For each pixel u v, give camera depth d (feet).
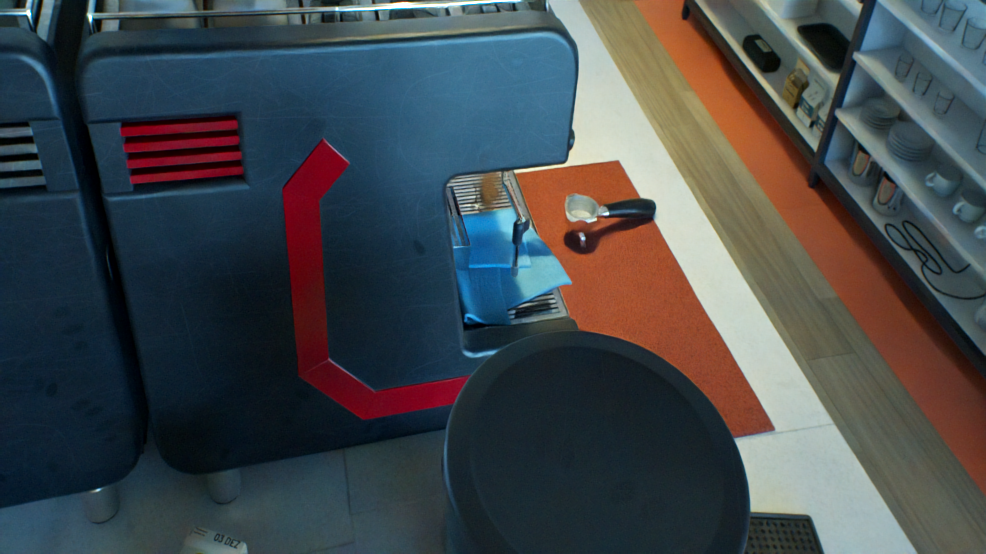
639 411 1.741
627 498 1.599
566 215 5.559
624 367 1.820
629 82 13.343
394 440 4.532
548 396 1.751
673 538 1.550
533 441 1.671
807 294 10.300
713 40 13.854
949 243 10.389
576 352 1.837
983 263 9.202
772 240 10.944
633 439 1.692
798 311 10.092
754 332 5.265
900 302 10.310
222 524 4.146
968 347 9.384
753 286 10.335
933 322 10.117
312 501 4.255
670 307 5.346
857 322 10.036
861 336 9.883
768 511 4.406
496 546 1.505
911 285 10.078
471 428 1.674
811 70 12.579
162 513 4.170
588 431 1.698
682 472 1.648
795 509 4.428
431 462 4.453
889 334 9.935
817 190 11.716
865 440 8.876
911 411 9.184
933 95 10.102
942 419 9.143
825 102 11.937
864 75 10.972
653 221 5.911
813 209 11.427
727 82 13.498
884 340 9.865
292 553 4.063
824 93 11.844
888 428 9.006
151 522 4.136
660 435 1.704
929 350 9.807
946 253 10.406
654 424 1.722
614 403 1.751
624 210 5.748
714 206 11.349
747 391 4.916
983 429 9.095
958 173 9.930
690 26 14.665
